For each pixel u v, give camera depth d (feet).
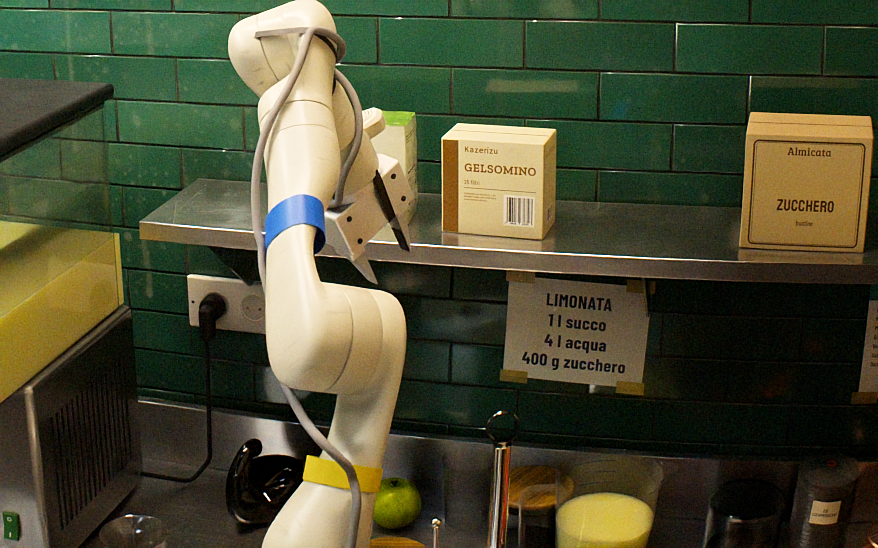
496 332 5.836
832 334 5.169
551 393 5.774
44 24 6.551
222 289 6.329
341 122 4.334
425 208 5.628
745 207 4.756
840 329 5.150
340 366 3.483
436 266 5.910
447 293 5.907
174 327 6.534
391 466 6.062
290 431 6.256
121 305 6.155
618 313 5.570
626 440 5.649
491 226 5.211
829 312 5.165
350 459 3.511
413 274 5.963
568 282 5.648
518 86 5.621
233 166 6.251
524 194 5.123
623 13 5.379
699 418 5.485
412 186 5.491
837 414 5.197
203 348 6.486
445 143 5.251
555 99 5.560
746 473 5.328
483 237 5.215
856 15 4.948
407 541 5.092
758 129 4.747
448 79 5.749
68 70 6.536
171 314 6.534
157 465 6.546
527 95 5.611
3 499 5.470
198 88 6.259
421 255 5.200
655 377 5.549
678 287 5.448
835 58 5.013
